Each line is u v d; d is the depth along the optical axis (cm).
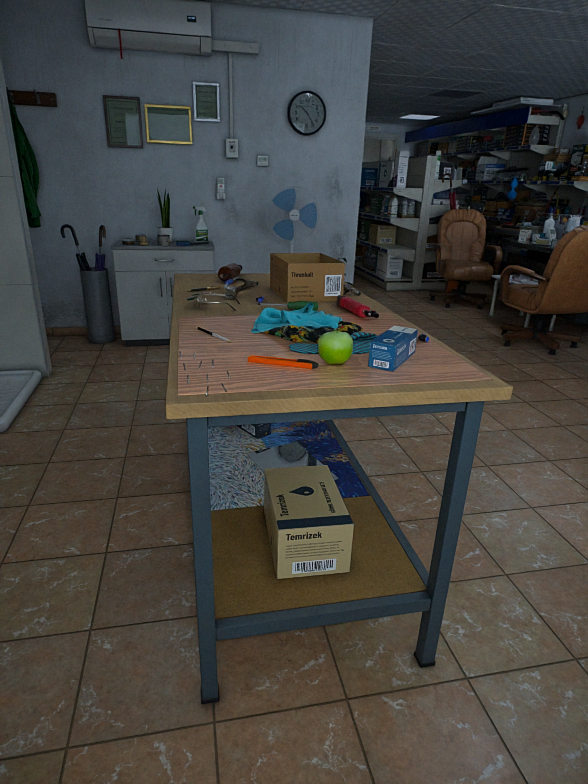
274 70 372.6
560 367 376.3
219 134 381.6
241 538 148.7
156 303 380.9
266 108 381.2
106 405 290.2
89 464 230.2
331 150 401.6
